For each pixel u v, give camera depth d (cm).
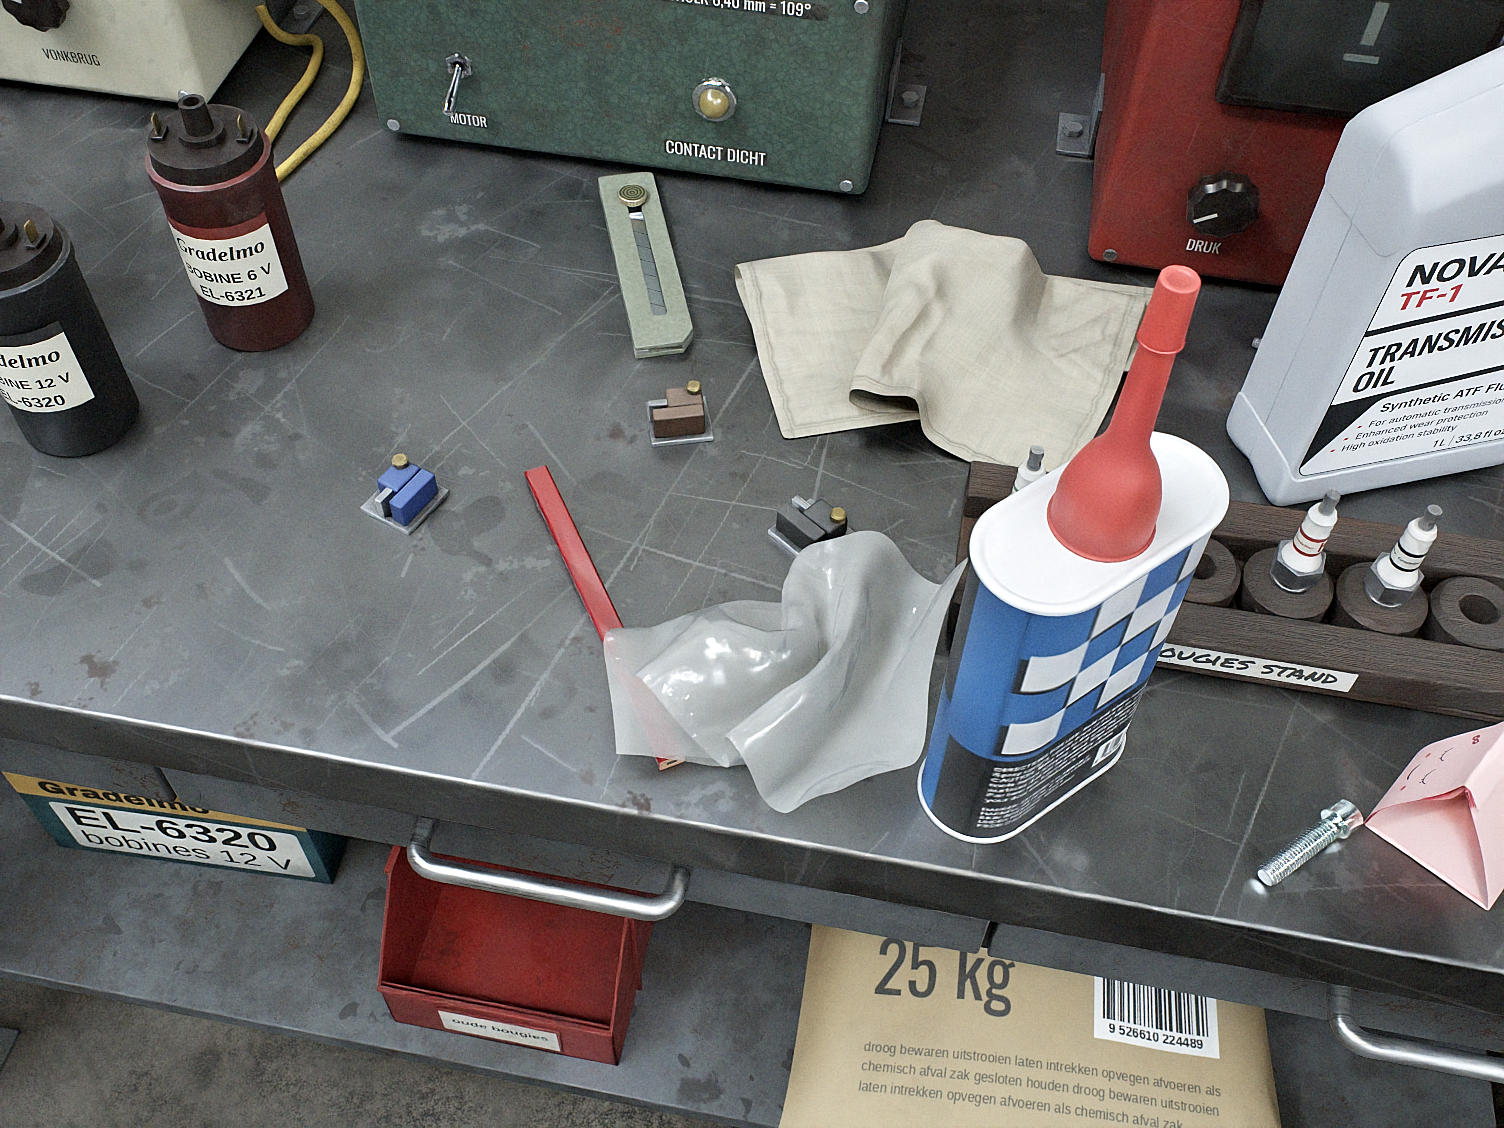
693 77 80.9
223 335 76.9
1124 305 79.6
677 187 87.0
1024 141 90.4
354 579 68.5
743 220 85.2
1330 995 66.4
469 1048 122.8
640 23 78.9
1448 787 57.1
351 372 76.9
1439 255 59.8
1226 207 75.1
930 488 72.6
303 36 94.6
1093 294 80.0
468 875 68.9
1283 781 62.7
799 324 79.1
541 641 66.5
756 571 69.2
